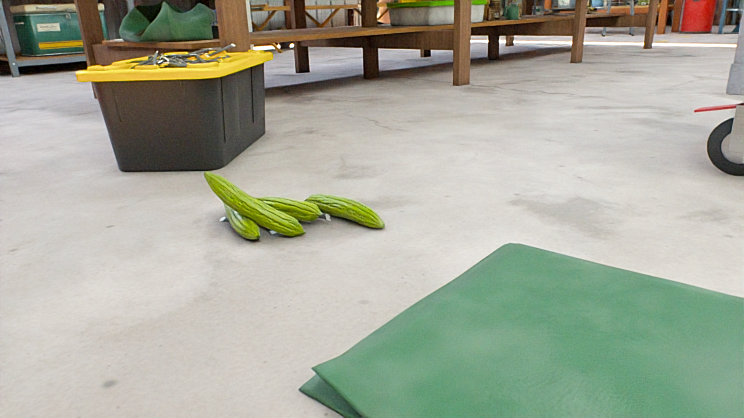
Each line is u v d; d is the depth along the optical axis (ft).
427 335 1.991
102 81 4.083
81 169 4.525
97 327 2.182
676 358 1.829
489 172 4.029
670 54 12.236
